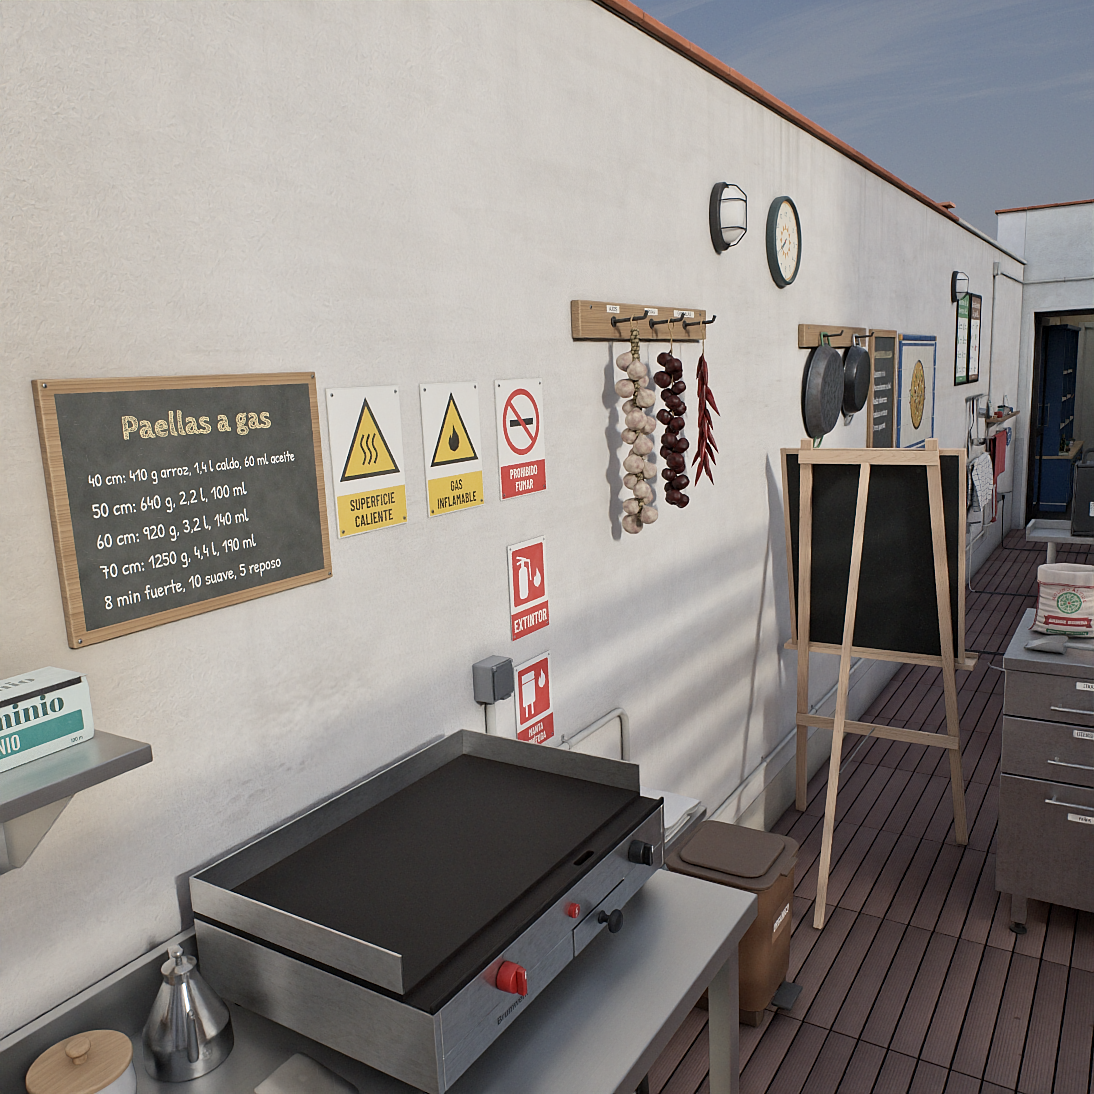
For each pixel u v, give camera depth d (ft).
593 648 7.847
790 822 12.183
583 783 5.481
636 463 7.587
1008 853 9.365
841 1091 7.659
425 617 5.968
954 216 19.514
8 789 3.232
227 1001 4.450
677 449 8.225
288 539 4.899
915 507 10.332
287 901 4.365
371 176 5.315
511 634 6.792
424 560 5.924
